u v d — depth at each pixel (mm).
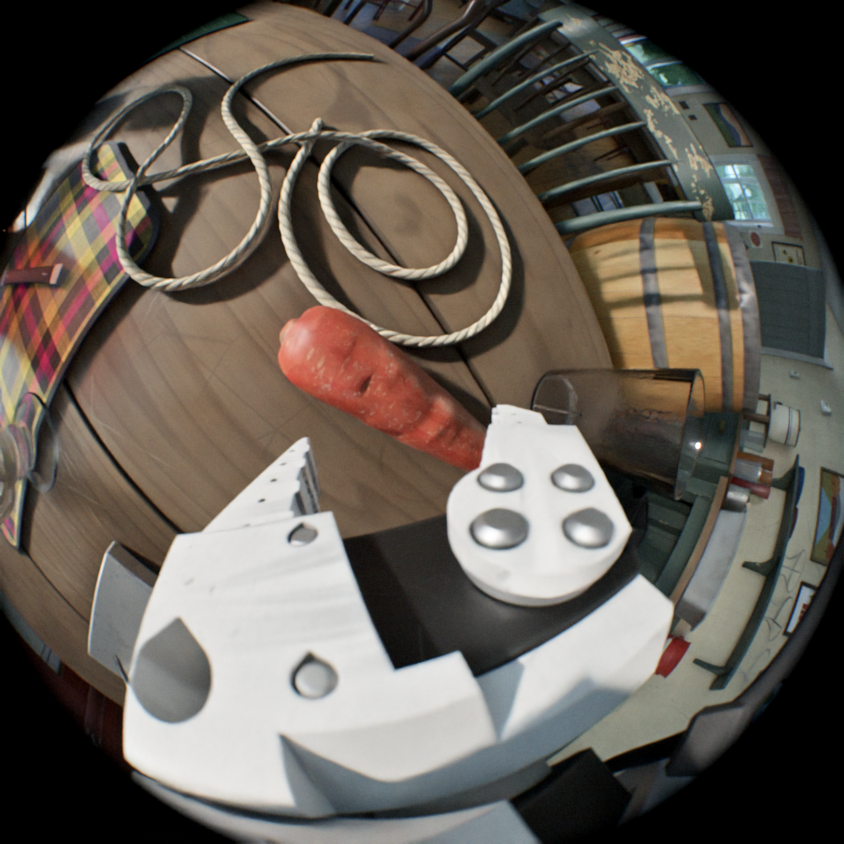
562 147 275
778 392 860
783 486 586
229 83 61
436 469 182
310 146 105
